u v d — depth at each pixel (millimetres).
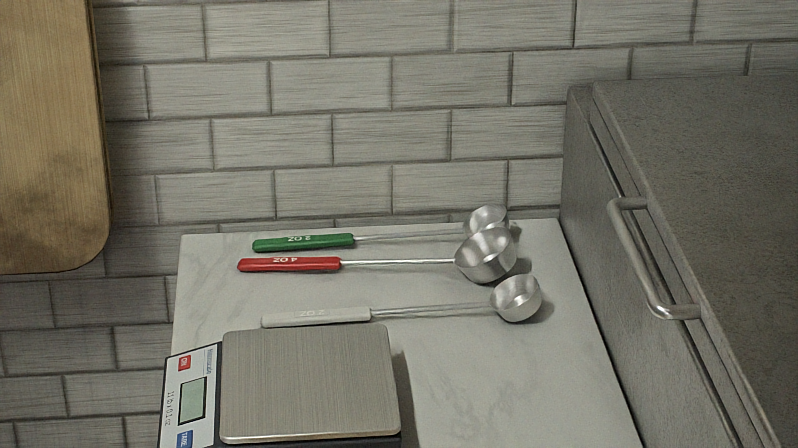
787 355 1185
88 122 1664
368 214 1881
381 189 1864
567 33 1777
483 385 1562
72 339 1937
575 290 1728
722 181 1450
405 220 1890
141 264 1888
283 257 1765
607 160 1612
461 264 1752
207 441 1418
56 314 1915
